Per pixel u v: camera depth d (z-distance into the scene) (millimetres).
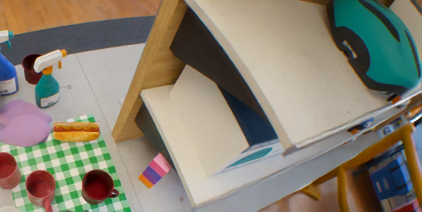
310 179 890
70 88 1000
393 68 265
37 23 2325
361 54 321
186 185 573
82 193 831
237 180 574
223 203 855
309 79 326
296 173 898
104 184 856
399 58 247
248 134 432
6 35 741
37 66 778
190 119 586
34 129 908
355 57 338
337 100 316
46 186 863
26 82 1007
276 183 882
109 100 984
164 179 882
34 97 984
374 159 1865
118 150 916
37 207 844
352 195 1788
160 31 490
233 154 471
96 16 2376
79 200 854
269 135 433
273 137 432
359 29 306
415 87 248
